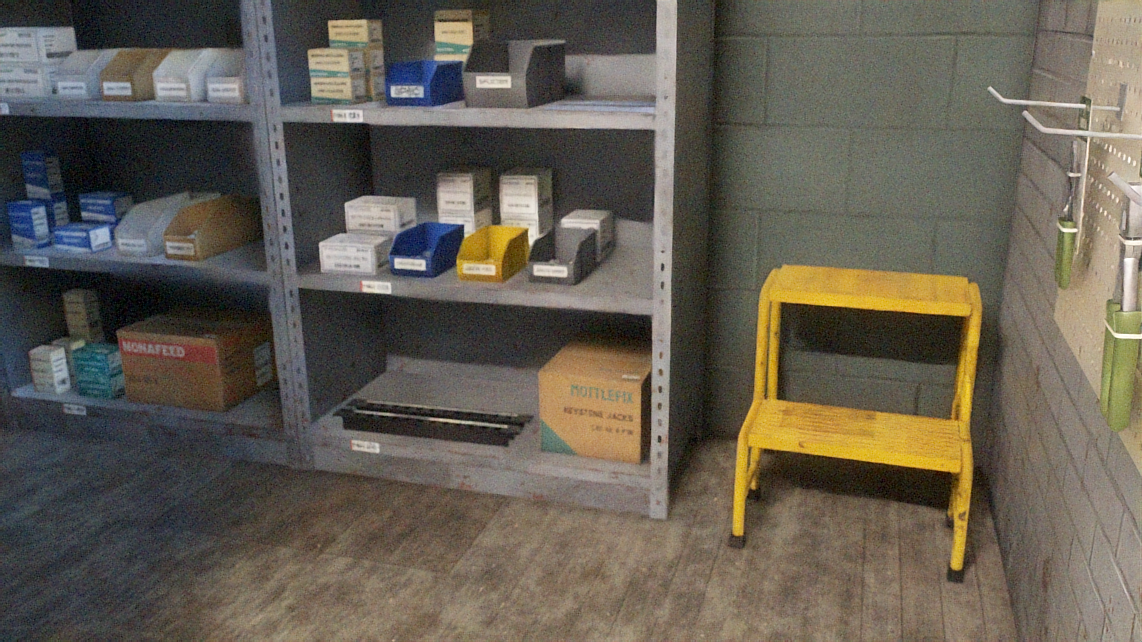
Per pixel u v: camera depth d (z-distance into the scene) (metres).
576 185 2.471
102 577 1.954
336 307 2.504
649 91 2.350
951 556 1.909
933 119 2.197
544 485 2.227
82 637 1.764
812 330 2.416
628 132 2.393
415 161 2.583
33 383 2.650
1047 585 1.524
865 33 2.187
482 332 2.670
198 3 2.638
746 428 2.020
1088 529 1.298
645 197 2.427
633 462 2.191
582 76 2.387
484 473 2.265
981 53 2.130
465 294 2.146
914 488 2.285
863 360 2.400
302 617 1.816
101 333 2.776
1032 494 1.707
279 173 2.192
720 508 2.202
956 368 2.339
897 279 2.168
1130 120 1.124
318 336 2.431
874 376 2.403
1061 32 1.786
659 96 1.894
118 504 2.248
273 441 2.420
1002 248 2.232
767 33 2.248
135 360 2.530
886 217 2.287
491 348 2.676
